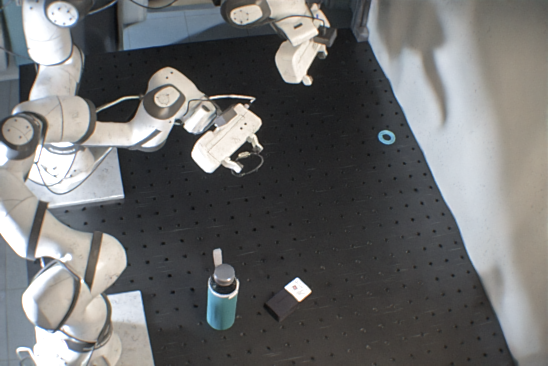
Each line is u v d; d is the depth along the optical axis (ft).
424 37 6.980
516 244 5.823
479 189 6.373
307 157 7.233
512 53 5.451
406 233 6.774
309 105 7.673
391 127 7.589
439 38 6.651
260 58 8.055
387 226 6.805
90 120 5.429
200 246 6.494
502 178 5.921
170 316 6.040
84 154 6.650
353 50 8.284
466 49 6.199
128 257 6.353
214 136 5.904
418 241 6.729
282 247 6.564
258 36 8.283
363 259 6.558
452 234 6.811
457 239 6.780
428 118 7.184
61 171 6.615
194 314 6.074
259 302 6.201
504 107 5.733
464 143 6.495
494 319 6.269
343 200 6.947
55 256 4.958
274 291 6.280
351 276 6.437
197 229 6.601
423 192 7.093
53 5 4.919
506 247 6.009
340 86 7.894
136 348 5.776
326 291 6.323
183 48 8.054
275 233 6.650
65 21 5.011
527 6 5.112
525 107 5.423
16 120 4.859
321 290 6.325
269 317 6.120
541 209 5.379
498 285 6.194
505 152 5.830
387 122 7.628
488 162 6.145
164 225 6.595
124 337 5.825
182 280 6.265
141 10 11.746
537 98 5.230
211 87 7.711
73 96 5.426
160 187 6.852
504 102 5.717
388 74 8.036
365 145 7.400
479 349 6.072
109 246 4.894
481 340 6.129
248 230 6.644
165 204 6.738
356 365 5.906
